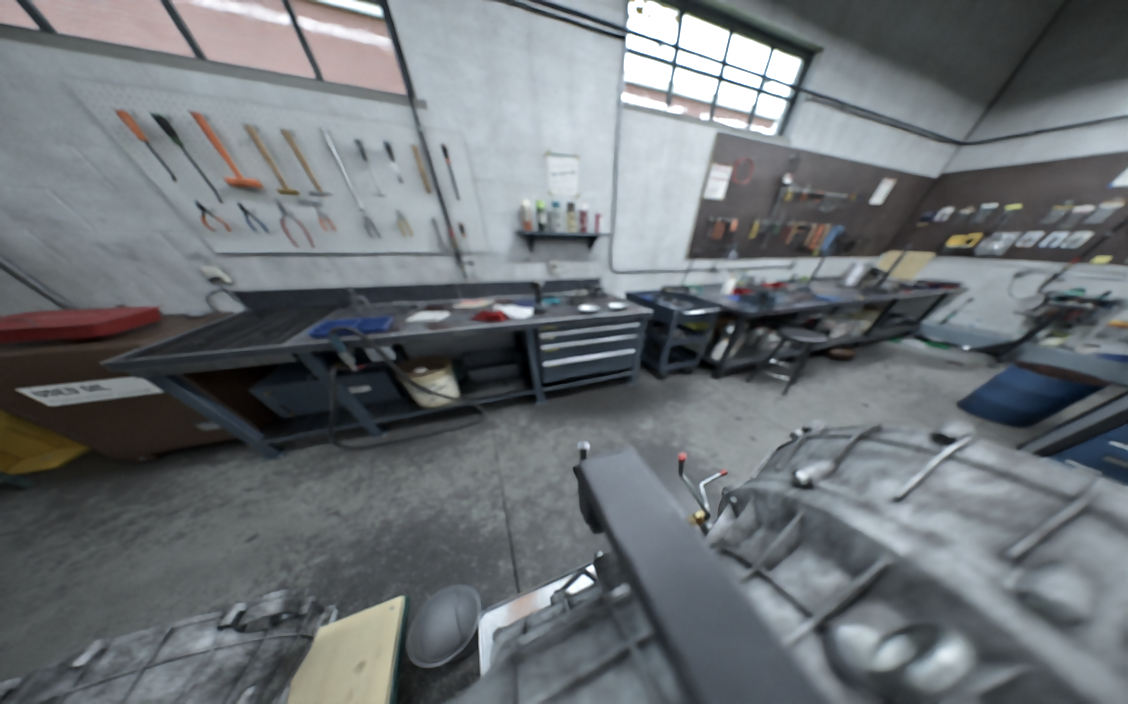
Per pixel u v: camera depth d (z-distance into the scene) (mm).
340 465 1449
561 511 1238
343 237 1591
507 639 301
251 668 497
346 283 1757
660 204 2202
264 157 1266
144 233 1325
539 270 2178
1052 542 199
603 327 1758
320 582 969
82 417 1220
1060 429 1480
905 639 161
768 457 435
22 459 1418
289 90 1220
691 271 2777
